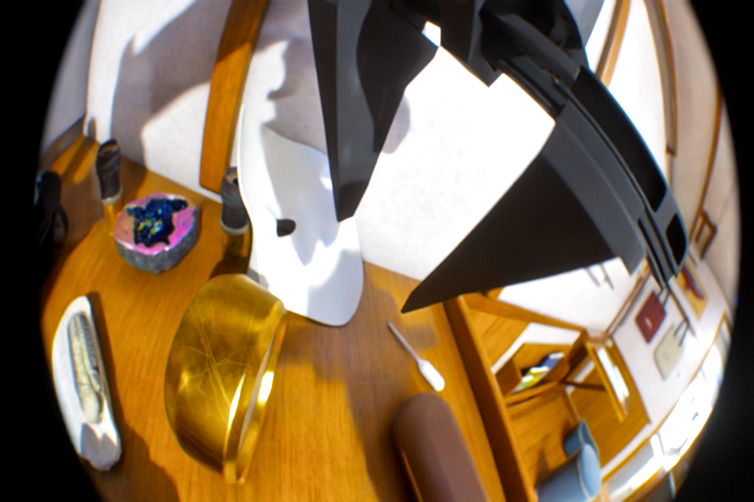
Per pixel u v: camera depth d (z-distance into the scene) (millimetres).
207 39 152
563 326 655
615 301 869
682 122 233
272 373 135
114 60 89
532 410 1394
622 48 203
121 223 99
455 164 285
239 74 170
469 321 301
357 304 243
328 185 253
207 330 64
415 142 263
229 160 216
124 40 87
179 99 170
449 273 61
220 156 202
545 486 778
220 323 69
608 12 171
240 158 148
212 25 146
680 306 659
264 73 192
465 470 136
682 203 436
